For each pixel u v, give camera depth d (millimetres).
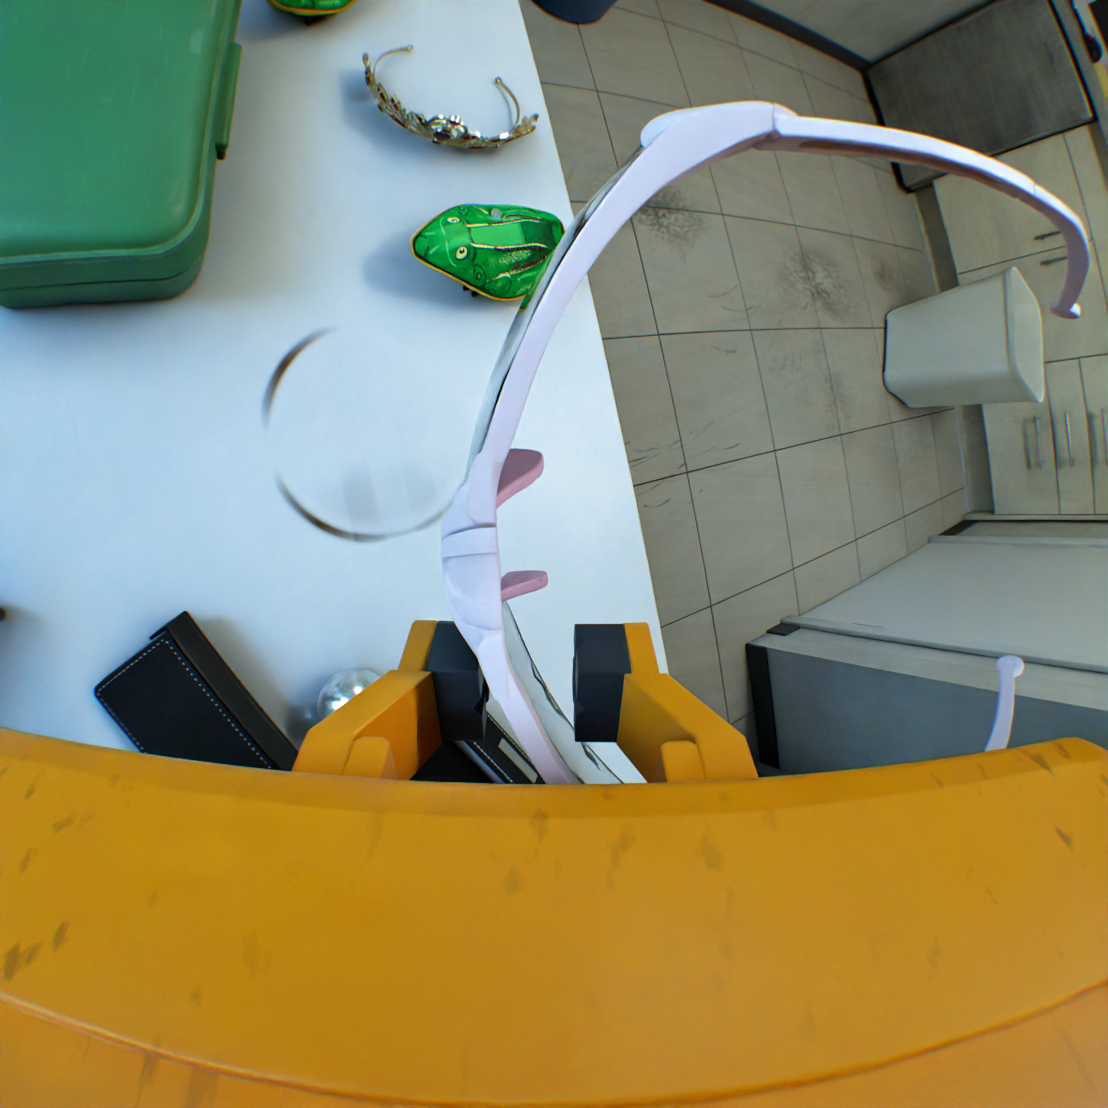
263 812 63
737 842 63
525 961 50
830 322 1682
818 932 52
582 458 396
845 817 65
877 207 1857
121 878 52
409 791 69
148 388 263
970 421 2092
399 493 336
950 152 76
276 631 304
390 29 309
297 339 302
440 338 344
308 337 305
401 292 330
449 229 298
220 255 276
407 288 332
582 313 392
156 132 194
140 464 264
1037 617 1153
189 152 204
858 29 1571
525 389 78
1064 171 1391
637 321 1312
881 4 1411
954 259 1877
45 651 240
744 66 1503
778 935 52
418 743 102
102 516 255
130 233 196
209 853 57
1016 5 1224
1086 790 64
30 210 170
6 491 227
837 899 55
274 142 283
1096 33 1151
